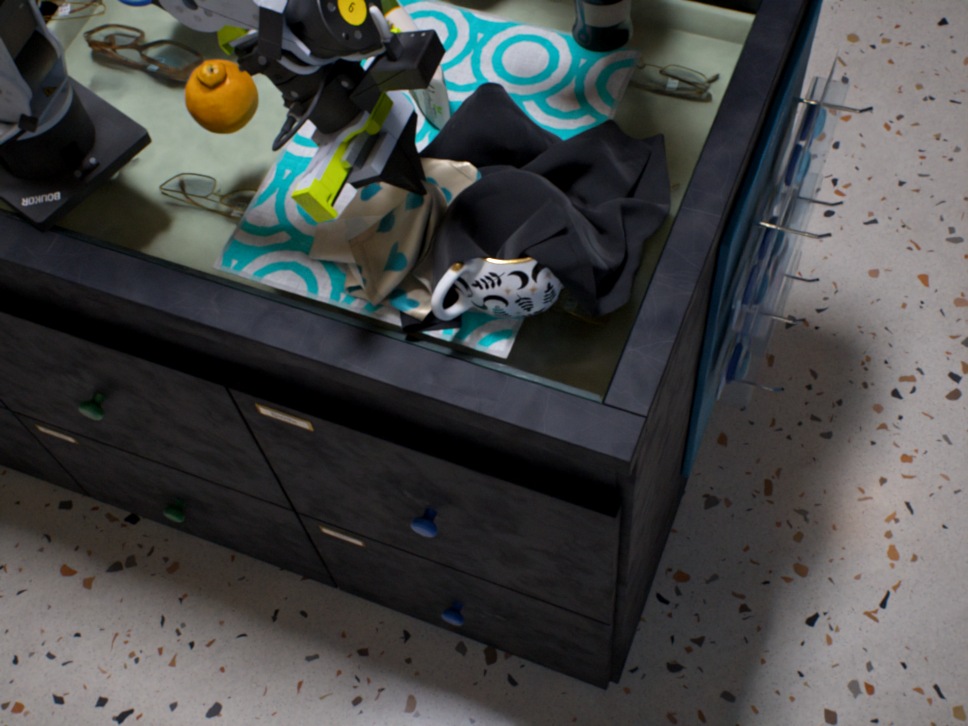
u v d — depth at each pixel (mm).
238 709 1808
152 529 1963
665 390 1102
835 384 2001
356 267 1109
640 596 1615
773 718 1745
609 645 1506
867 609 1813
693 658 1795
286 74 929
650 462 1174
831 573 1844
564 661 1643
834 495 1905
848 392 1992
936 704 1739
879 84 2307
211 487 1578
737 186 1171
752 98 1188
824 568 1848
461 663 1816
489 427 1055
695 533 1891
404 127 1003
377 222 1116
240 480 1500
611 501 1140
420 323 1076
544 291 1027
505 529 1277
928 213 2154
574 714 1767
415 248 1056
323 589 1890
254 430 1315
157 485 1675
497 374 1056
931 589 1821
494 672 1806
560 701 1778
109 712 1821
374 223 1119
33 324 1294
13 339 1364
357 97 946
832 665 1776
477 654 1821
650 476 1220
